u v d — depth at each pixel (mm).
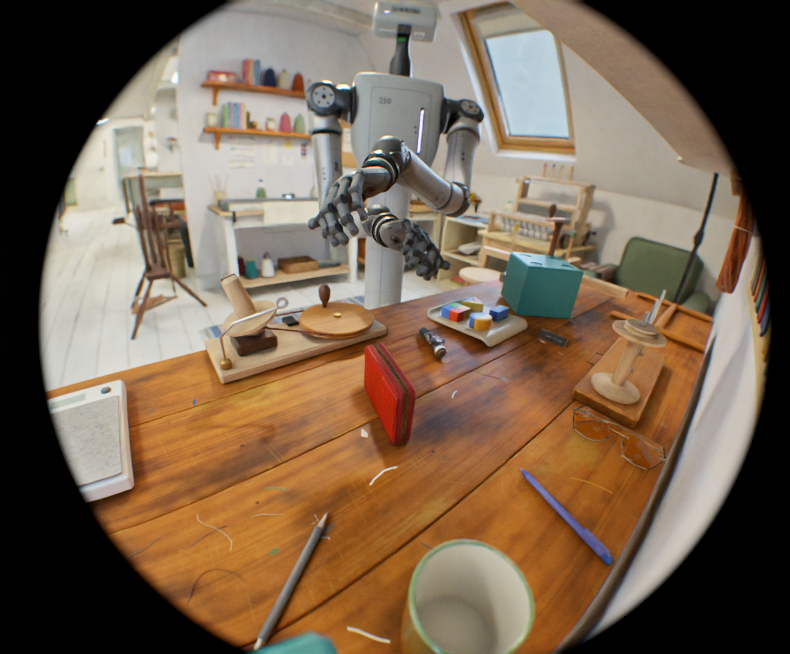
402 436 406
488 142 2716
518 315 846
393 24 775
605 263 2427
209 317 2237
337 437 418
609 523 324
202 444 378
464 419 468
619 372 504
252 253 2845
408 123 909
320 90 844
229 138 2350
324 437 414
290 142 2667
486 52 2157
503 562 208
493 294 980
